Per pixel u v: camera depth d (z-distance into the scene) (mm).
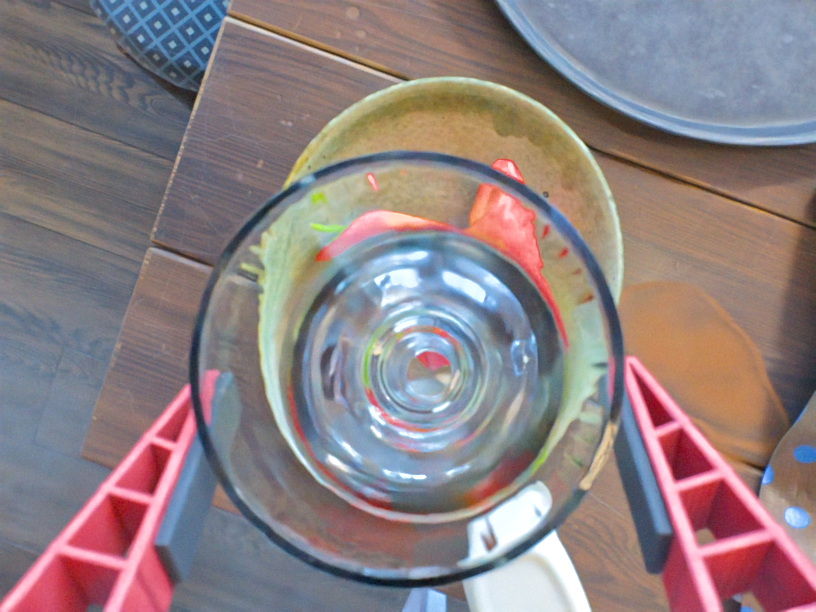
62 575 83
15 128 1151
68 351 1171
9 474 1188
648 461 89
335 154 338
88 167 1150
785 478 378
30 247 1162
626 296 386
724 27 371
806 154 378
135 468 94
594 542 396
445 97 328
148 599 82
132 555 80
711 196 381
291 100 387
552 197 356
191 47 660
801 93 371
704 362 386
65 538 83
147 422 401
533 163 352
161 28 659
